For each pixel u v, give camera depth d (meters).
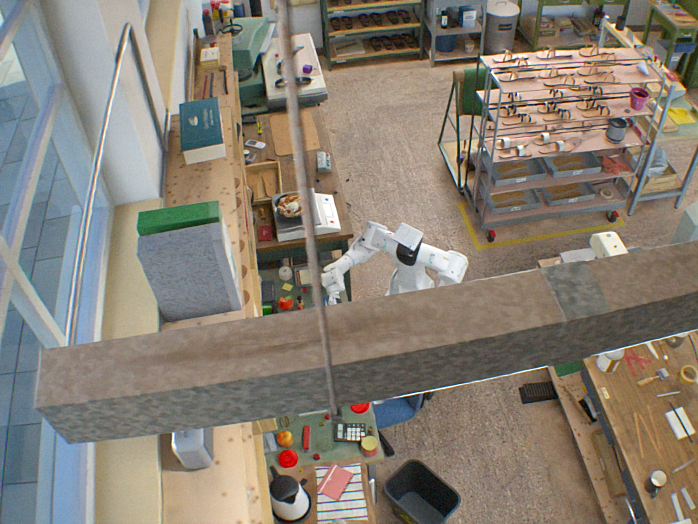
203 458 1.574
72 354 1.005
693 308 1.084
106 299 1.958
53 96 1.729
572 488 3.387
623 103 4.047
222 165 2.450
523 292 1.059
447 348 1.005
